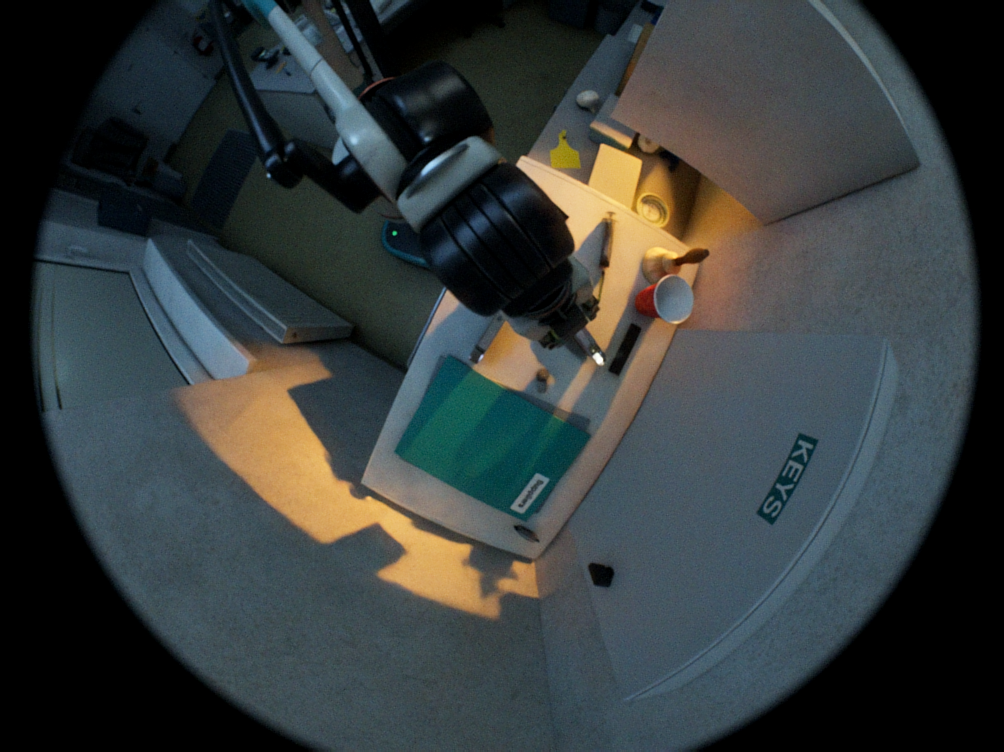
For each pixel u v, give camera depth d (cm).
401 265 158.2
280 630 13.2
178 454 25.3
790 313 26.0
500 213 14.0
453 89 13.6
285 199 159.3
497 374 53.4
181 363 53.1
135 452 15.8
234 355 63.7
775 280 30.6
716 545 14.8
